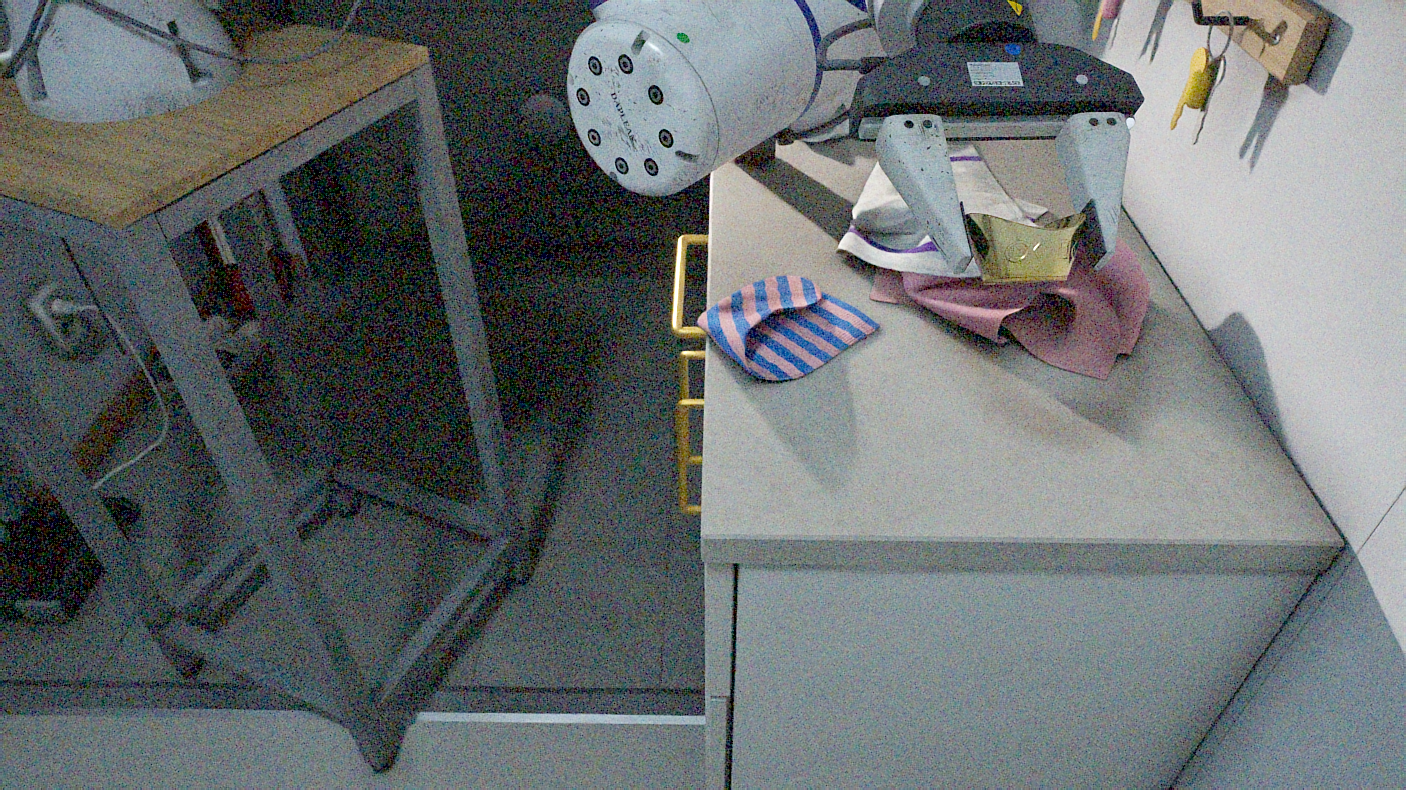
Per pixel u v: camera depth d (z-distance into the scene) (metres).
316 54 0.912
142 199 0.743
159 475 1.797
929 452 0.556
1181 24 0.693
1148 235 0.743
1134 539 0.504
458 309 1.201
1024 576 0.531
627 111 0.496
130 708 1.410
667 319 2.193
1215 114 0.644
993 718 0.634
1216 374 0.613
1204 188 0.658
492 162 2.281
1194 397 0.595
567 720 1.397
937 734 0.649
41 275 1.671
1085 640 0.572
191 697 1.424
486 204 2.359
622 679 1.452
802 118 0.633
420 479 1.788
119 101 0.845
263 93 0.903
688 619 1.538
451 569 1.619
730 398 0.595
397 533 1.683
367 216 2.388
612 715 1.400
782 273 0.707
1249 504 0.524
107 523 1.234
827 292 0.688
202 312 2.176
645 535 1.679
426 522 1.703
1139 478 0.539
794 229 0.758
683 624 1.531
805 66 0.536
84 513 1.199
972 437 0.566
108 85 0.837
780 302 0.673
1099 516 0.517
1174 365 0.620
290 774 1.333
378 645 1.500
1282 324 0.565
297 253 2.290
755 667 0.597
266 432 1.891
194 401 0.861
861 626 0.565
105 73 0.833
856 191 0.808
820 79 0.556
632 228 2.399
